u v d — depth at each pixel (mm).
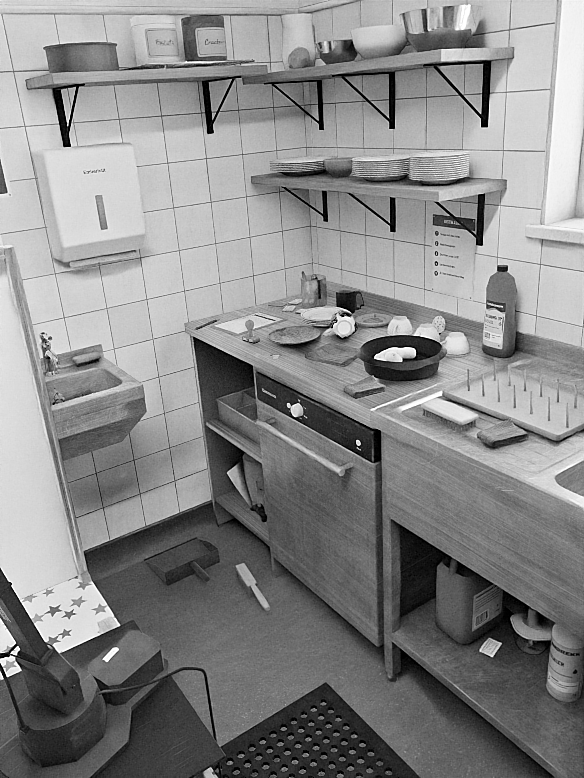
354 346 2218
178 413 2700
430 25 1752
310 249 2833
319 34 2437
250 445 2538
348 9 2286
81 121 2177
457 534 1618
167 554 2781
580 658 1691
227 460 2880
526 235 1919
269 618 2399
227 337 2393
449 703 2015
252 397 2735
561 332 1948
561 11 1691
